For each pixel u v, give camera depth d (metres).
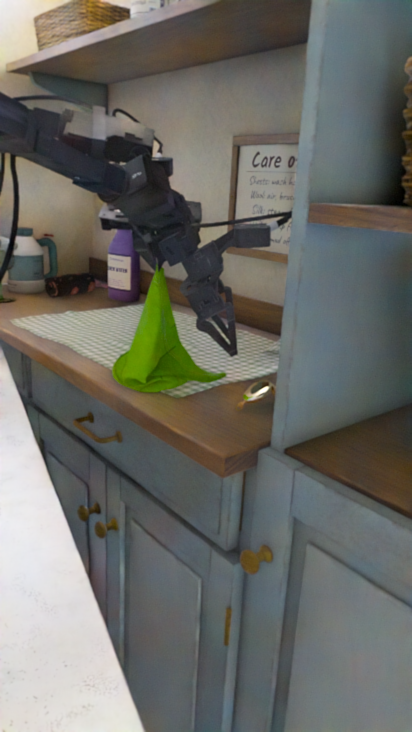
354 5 0.581
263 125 1.239
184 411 0.806
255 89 1.241
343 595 0.637
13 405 0.778
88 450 1.054
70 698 0.340
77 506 1.142
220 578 0.779
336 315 0.703
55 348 1.079
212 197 1.408
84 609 0.412
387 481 0.636
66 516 1.197
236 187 1.317
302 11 0.924
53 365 1.029
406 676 0.585
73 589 0.432
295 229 0.634
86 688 0.348
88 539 1.138
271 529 0.710
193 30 1.068
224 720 0.837
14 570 0.450
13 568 0.452
